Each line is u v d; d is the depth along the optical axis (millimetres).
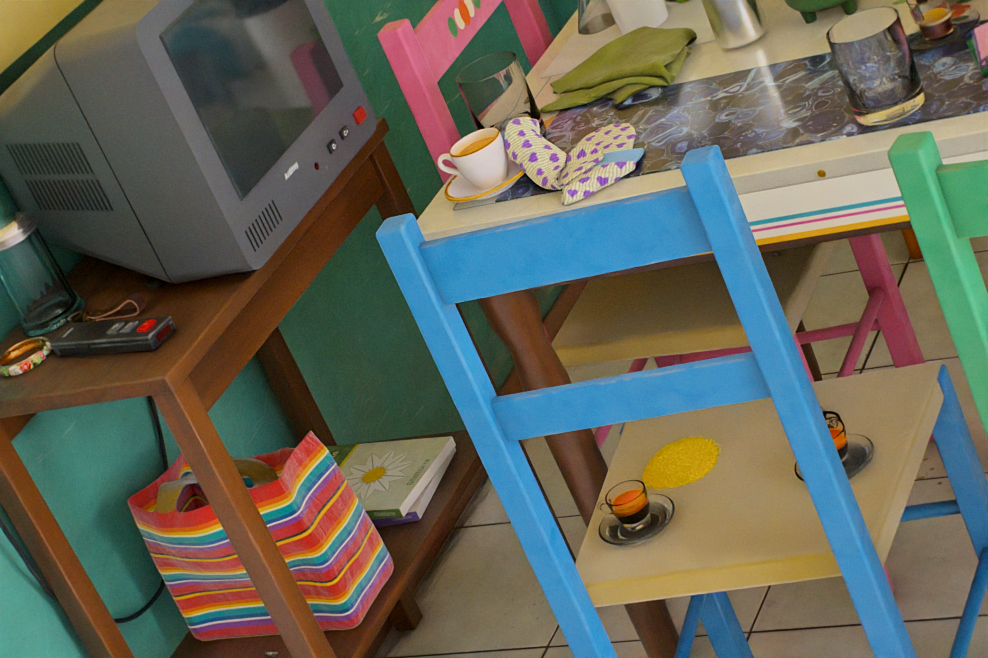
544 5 4123
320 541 2756
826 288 3811
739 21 2740
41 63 2574
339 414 3387
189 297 2653
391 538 2963
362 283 3488
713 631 2854
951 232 1975
